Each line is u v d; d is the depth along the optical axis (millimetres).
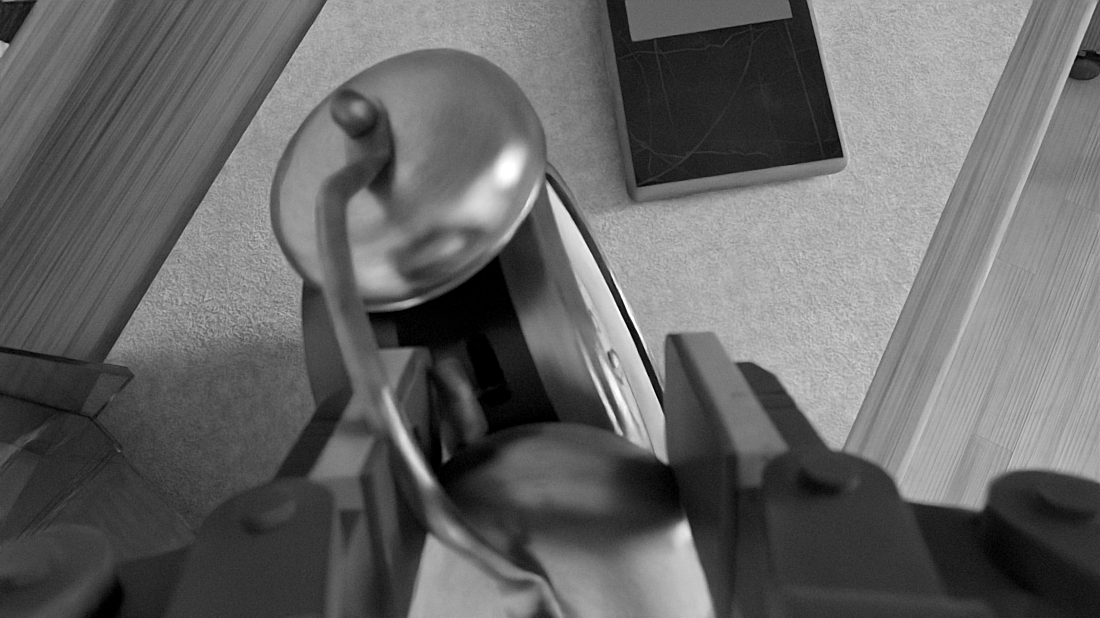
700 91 241
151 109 271
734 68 242
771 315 235
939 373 230
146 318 250
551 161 251
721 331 235
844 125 246
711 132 238
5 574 55
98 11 222
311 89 264
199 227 256
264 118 263
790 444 80
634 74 244
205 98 270
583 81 257
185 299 251
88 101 274
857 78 249
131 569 65
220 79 272
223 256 253
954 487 1039
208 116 269
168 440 240
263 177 258
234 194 258
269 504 63
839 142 234
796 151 234
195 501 236
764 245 240
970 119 243
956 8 252
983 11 251
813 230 239
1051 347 1069
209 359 245
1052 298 1084
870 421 229
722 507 74
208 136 267
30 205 267
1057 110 1145
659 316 237
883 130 245
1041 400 1055
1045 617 56
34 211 266
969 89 246
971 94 245
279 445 237
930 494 1039
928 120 244
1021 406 1055
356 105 110
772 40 243
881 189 241
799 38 243
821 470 64
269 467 236
